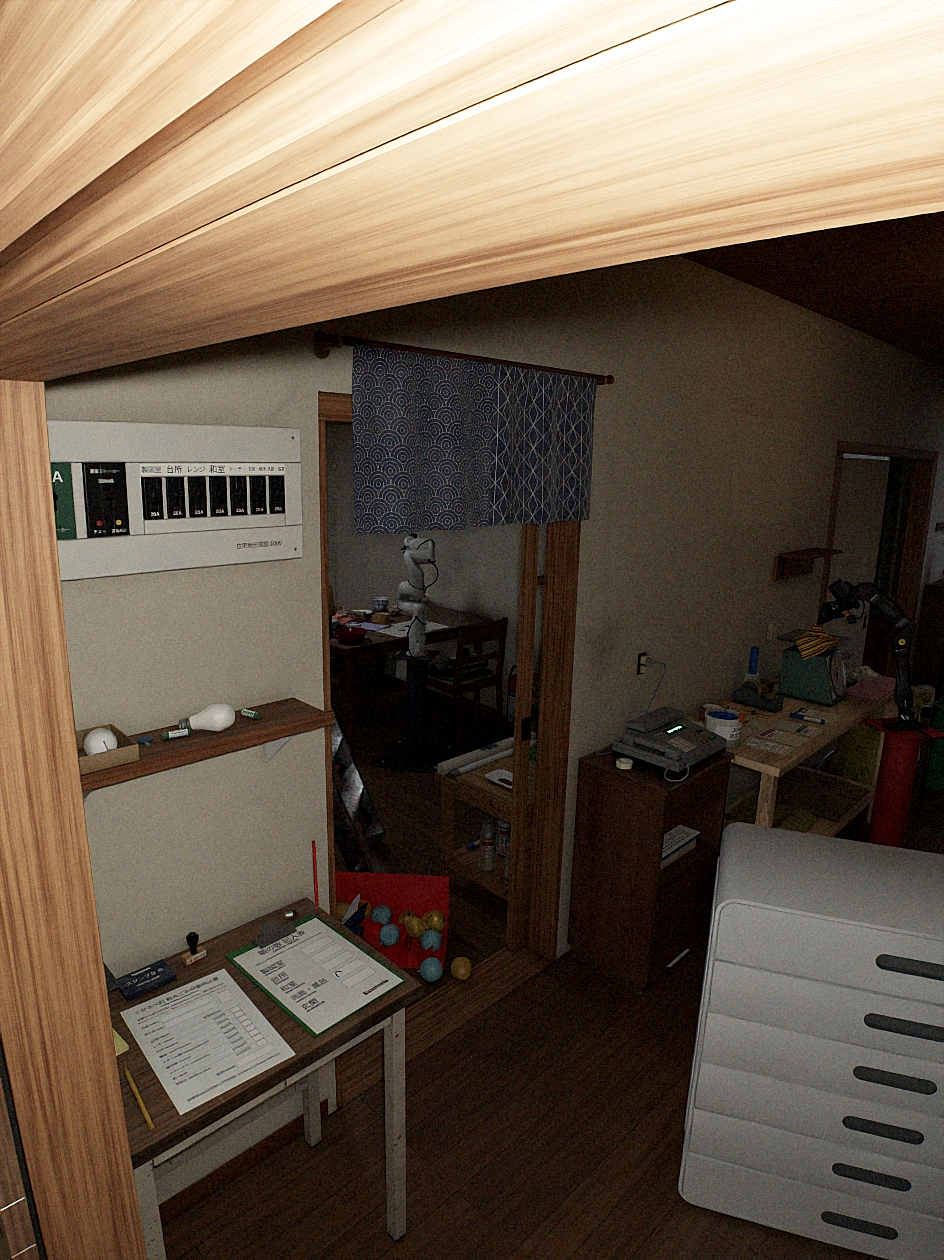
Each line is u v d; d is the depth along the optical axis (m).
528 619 2.469
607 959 2.583
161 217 0.218
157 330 0.430
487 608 5.062
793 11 0.108
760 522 3.263
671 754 2.414
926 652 5.500
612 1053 2.258
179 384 1.403
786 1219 1.675
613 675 2.634
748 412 3.017
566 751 2.512
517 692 2.528
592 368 2.263
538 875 2.675
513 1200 1.779
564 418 2.123
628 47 0.123
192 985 1.493
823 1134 1.601
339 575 6.249
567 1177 1.843
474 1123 2.001
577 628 2.435
